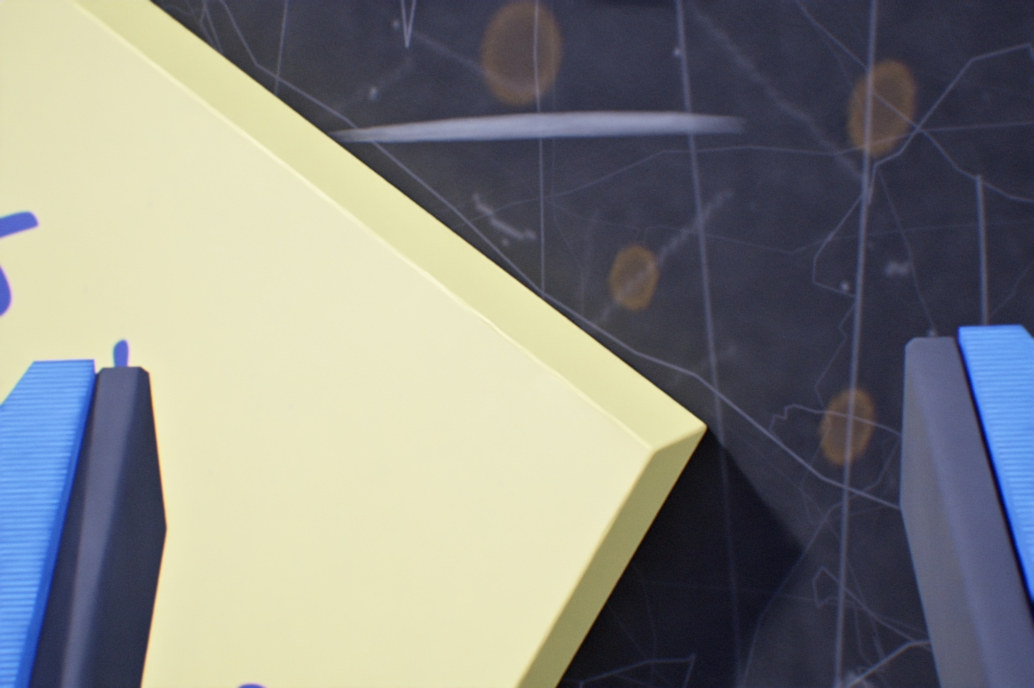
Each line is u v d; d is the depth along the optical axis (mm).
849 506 200
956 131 191
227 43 221
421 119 213
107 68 217
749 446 204
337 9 215
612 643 212
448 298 205
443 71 211
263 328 214
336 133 217
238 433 217
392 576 212
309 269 211
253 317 214
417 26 212
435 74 211
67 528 99
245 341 215
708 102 200
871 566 200
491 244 212
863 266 197
